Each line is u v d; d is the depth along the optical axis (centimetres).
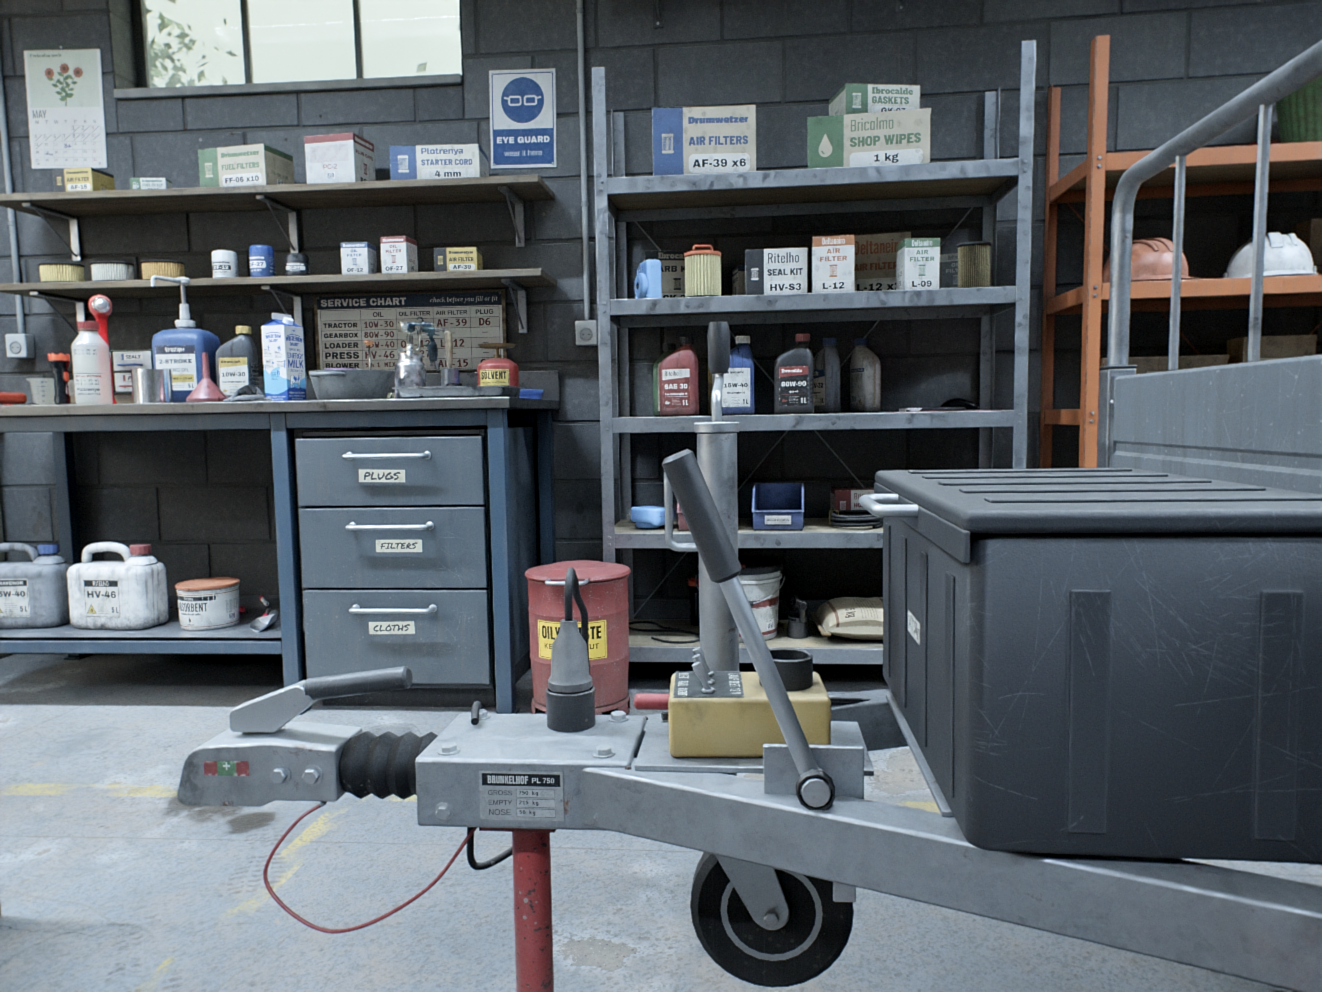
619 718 105.6
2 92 327.3
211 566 337.2
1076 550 70.1
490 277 292.8
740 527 287.5
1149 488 83.0
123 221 328.7
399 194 302.0
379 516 261.2
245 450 331.6
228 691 292.3
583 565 258.5
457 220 316.9
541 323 317.0
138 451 335.6
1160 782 71.0
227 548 335.4
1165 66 290.6
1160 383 132.1
